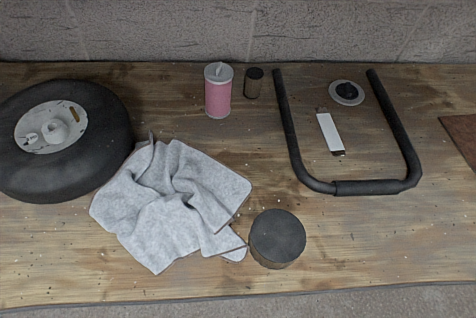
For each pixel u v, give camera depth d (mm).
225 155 594
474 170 603
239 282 465
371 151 621
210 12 685
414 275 484
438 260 500
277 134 632
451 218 545
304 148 615
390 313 651
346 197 558
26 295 436
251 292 458
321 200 551
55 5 646
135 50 756
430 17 729
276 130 638
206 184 550
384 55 819
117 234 477
